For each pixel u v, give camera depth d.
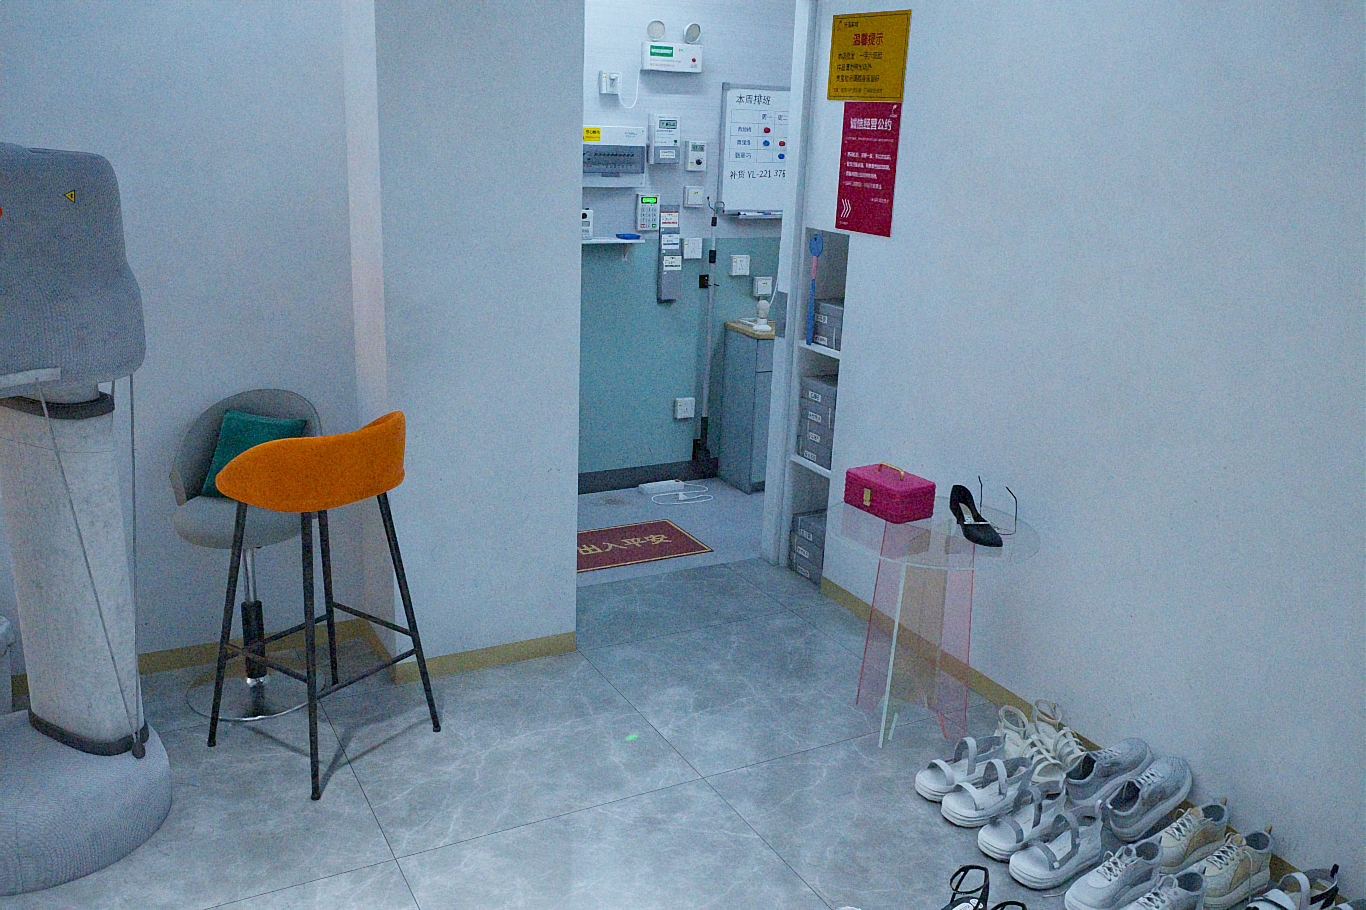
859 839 2.784
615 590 4.160
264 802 2.826
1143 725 2.985
